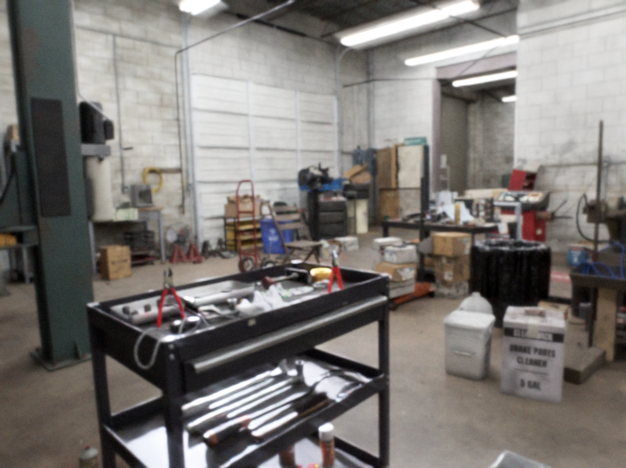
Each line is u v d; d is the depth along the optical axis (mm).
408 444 1941
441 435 2001
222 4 7692
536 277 3221
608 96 5967
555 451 1852
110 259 5488
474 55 9172
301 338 1166
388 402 1500
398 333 3359
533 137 6691
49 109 2763
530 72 6616
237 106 8064
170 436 907
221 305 1301
